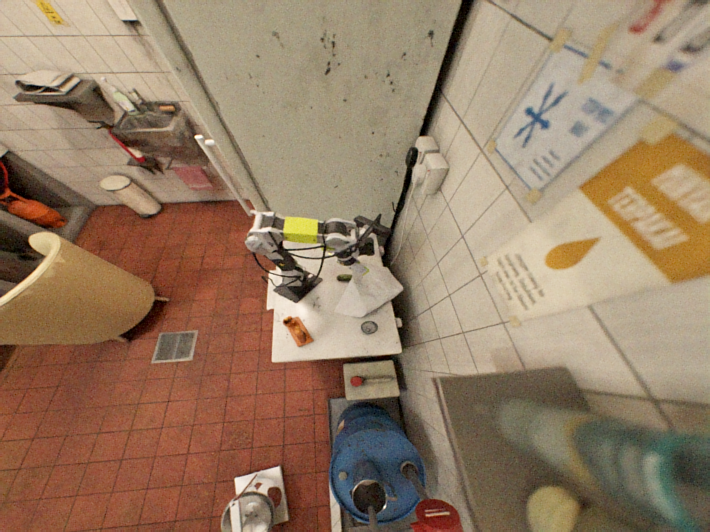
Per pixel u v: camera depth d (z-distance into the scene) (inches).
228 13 14.75
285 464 48.55
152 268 72.38
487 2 14.18
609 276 9.35
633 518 8.84
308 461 48.85
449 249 22.39
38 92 45.75
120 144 60.97
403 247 37.58
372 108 20.97
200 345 60.66
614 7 8.31
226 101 19.57
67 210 80.68
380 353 28.54
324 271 34.30
